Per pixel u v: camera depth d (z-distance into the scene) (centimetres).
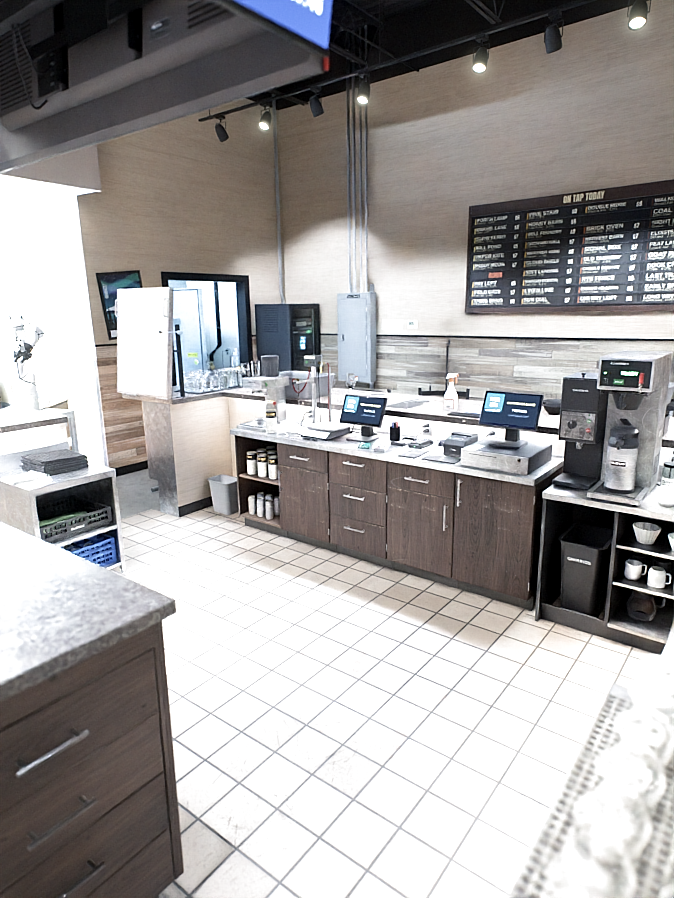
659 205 542.4
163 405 510.5
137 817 169.4
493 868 197.8
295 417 508.5
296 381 492.1
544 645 323.5
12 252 685.7
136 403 670.3
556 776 235.1
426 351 719.5
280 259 811.7
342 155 738.4
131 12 169.0
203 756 247.9
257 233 782.4
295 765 242.1
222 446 558.9
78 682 148.4
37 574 182.6
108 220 617.0
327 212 768.6
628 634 321.7
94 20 177.0
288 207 805.6
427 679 295.5
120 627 152.3
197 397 522.4
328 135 745.0
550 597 362.1
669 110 528.8
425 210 685.6
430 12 638.8
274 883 193.8
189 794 229.0
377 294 747.0
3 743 135.6
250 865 200.0
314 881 194.2
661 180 542.0
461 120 640.6
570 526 358.2
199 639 334.4
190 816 219.3
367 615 356.9
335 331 798.7
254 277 788.5
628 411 317.6
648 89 535.1
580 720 265.9
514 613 356.9
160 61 169.2
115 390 647.1
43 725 142.6
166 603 163.3
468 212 655.3
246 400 541.5
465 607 364.6
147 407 525.4
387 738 256.1
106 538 419.4
